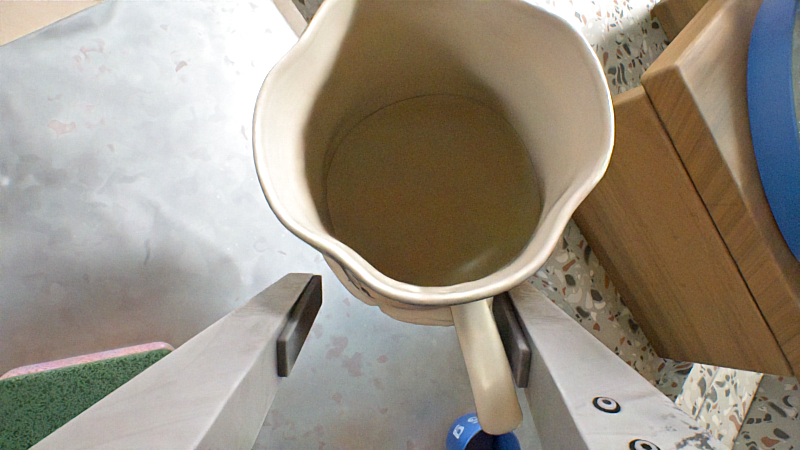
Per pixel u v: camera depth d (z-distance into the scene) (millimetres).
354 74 124
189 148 234
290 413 247
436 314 151
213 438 60
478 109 167
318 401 255
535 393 81
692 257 316
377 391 273
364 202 177
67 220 207
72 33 214
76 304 206
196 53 240
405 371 283
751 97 275
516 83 124
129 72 224
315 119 120
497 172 175
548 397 74
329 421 257
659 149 282
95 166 214
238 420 68
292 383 249
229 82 247
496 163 175
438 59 130
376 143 177
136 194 221
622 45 424
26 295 198
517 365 87
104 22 221
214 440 60
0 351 192
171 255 226
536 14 95
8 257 196
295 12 1104
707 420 397
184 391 65
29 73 205
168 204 227
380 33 114
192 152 235
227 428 64
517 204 170
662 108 264
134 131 223
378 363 275
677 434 59
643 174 301
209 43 244
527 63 111
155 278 222
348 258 88
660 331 384
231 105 246
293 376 250
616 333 351
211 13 246
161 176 227
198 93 239
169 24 235
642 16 444
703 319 345
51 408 173
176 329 224
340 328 265
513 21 99
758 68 274
